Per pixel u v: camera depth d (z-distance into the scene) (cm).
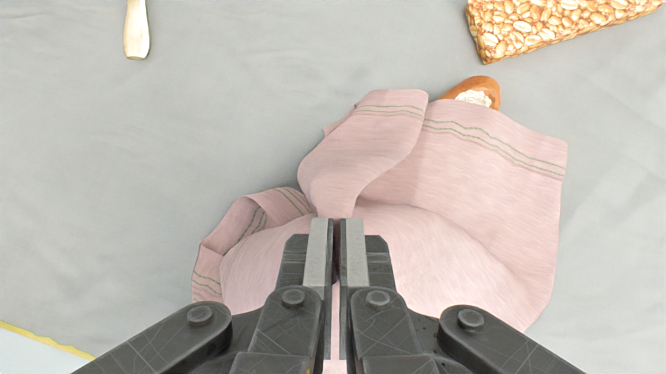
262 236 22.8
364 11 31.7
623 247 28.3
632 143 29.3
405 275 21.5
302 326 9.0
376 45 31.2
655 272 28.0
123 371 7.9
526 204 28.5
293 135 30.4
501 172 28.0
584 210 28.8
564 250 28.4
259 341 8.6
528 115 30.0
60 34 32.4
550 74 30.4
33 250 29.9
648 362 27.1
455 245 23.2
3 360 28.8
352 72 31.0
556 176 28.3
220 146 30.5
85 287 29.3
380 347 8.5
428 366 7.5
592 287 28.0
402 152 23.9
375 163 20.0
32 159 30.9
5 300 29.4
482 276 24.8
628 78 30.1
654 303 27.7
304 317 9.3
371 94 29.6
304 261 12.1
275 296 9.9
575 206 28.8
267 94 31.0
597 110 29.8
